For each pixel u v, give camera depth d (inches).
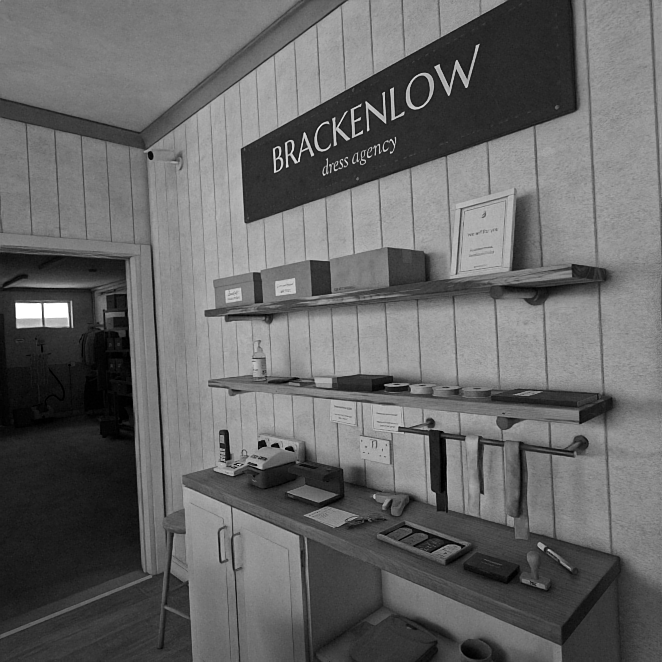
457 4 57.60
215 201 99.17
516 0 51.58
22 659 90.38
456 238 54.78
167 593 91.70
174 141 111.29
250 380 81.36
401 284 57.67
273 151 83.09
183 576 115.50
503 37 52.76
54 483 202.52
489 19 53.86
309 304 65.50
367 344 70.29
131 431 307.70
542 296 51.35
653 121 43.84
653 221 44.15
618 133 45.90
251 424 92.93
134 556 130.75
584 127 48.04
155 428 120.76
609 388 47.36
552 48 49.10
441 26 59.29
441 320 61.00
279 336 85.41
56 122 107.47
